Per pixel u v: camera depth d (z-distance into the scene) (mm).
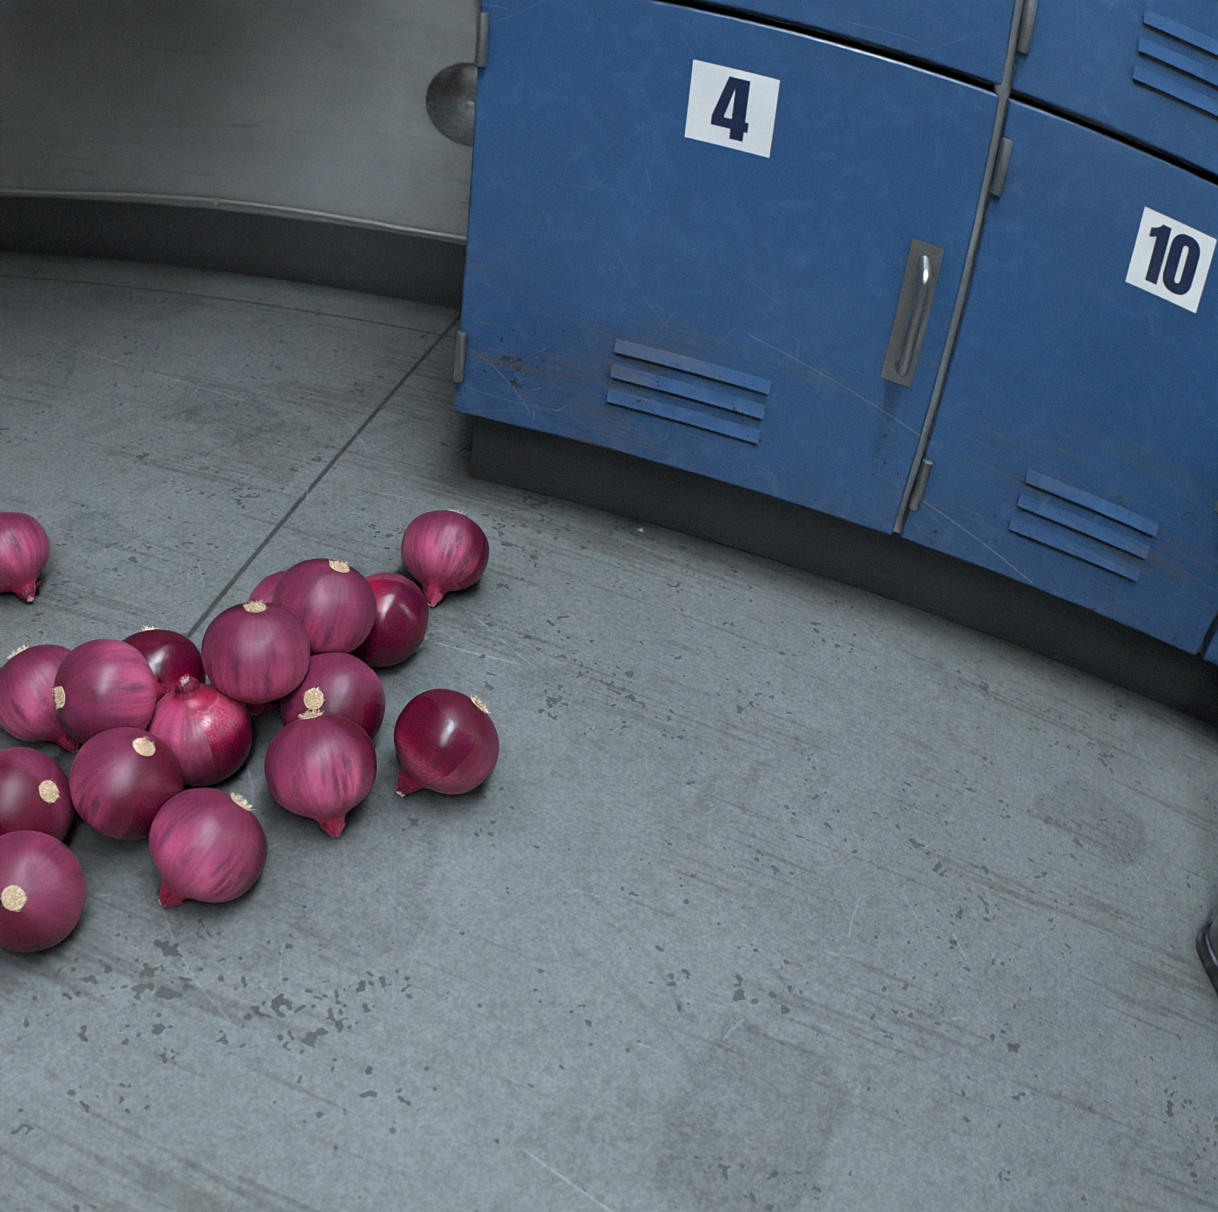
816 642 1002
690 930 777
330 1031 727
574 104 808
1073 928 769
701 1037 718
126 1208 645
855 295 814
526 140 848
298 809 808
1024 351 771
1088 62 577
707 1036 718
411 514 1127
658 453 1002
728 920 783
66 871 735
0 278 1622
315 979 754
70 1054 715
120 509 1135
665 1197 643
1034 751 908
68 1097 694
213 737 826
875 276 794
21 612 1020
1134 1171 623
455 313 1500
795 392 900
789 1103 682
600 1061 708
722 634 1004
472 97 1276
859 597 1056
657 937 774
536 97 816
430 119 1327
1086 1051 692
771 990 741
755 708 936
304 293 1543
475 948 769
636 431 997
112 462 1201
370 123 1361
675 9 712
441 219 1425
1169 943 755
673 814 852
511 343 990
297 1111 688
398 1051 716
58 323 1479
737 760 892
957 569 998
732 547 1104
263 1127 681
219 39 1342
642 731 914
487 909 792
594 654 980
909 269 774
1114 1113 656
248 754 894
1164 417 735
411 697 939
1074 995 726
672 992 742
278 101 1384
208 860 745
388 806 857
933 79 654
